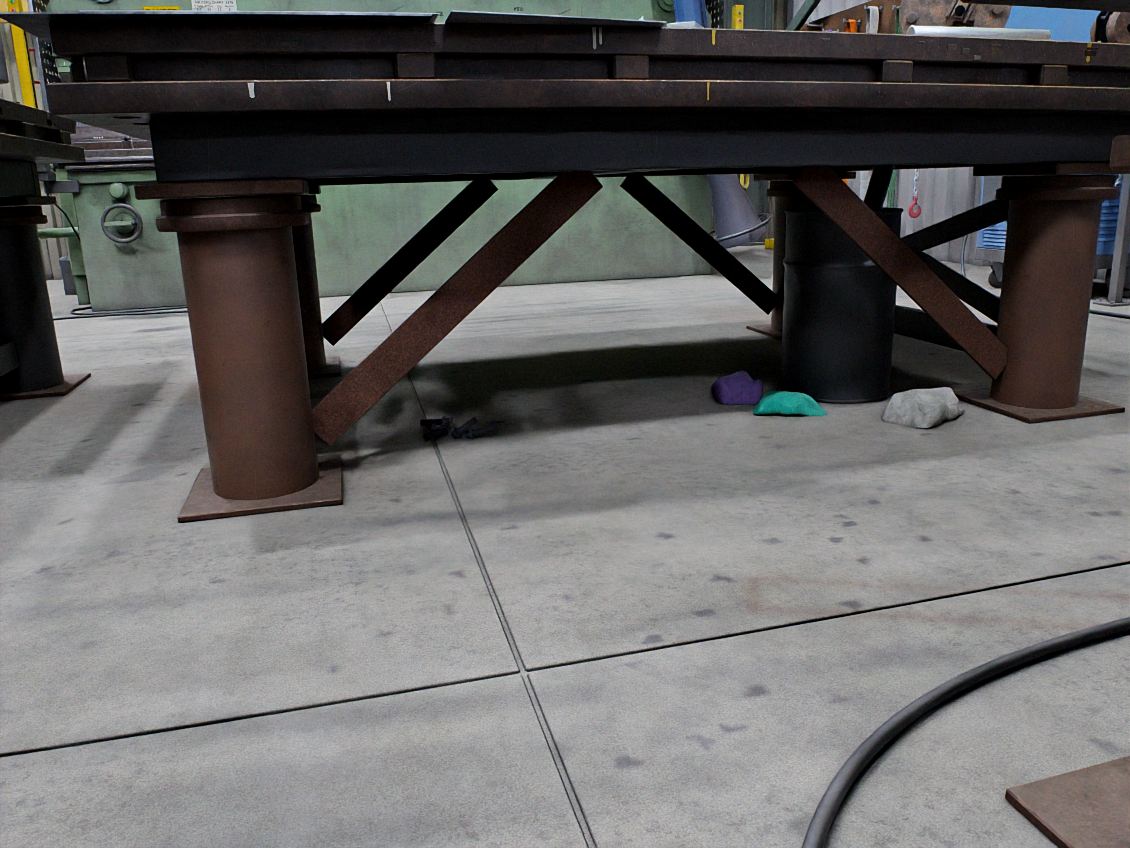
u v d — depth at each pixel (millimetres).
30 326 2428
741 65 1484
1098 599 1097
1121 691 899
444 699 928
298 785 796
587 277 4945
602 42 1391
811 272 2065
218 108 1256
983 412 1991
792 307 2140
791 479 1582
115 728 887
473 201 2694
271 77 1294
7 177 2241
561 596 1156
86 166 4077
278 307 1472
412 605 1142
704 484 1570
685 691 930
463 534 1374
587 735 860
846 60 1519
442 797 776
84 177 4121
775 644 1019
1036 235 1882
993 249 4078
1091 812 711
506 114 1475
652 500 1498
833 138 1645
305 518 1460
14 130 2116
